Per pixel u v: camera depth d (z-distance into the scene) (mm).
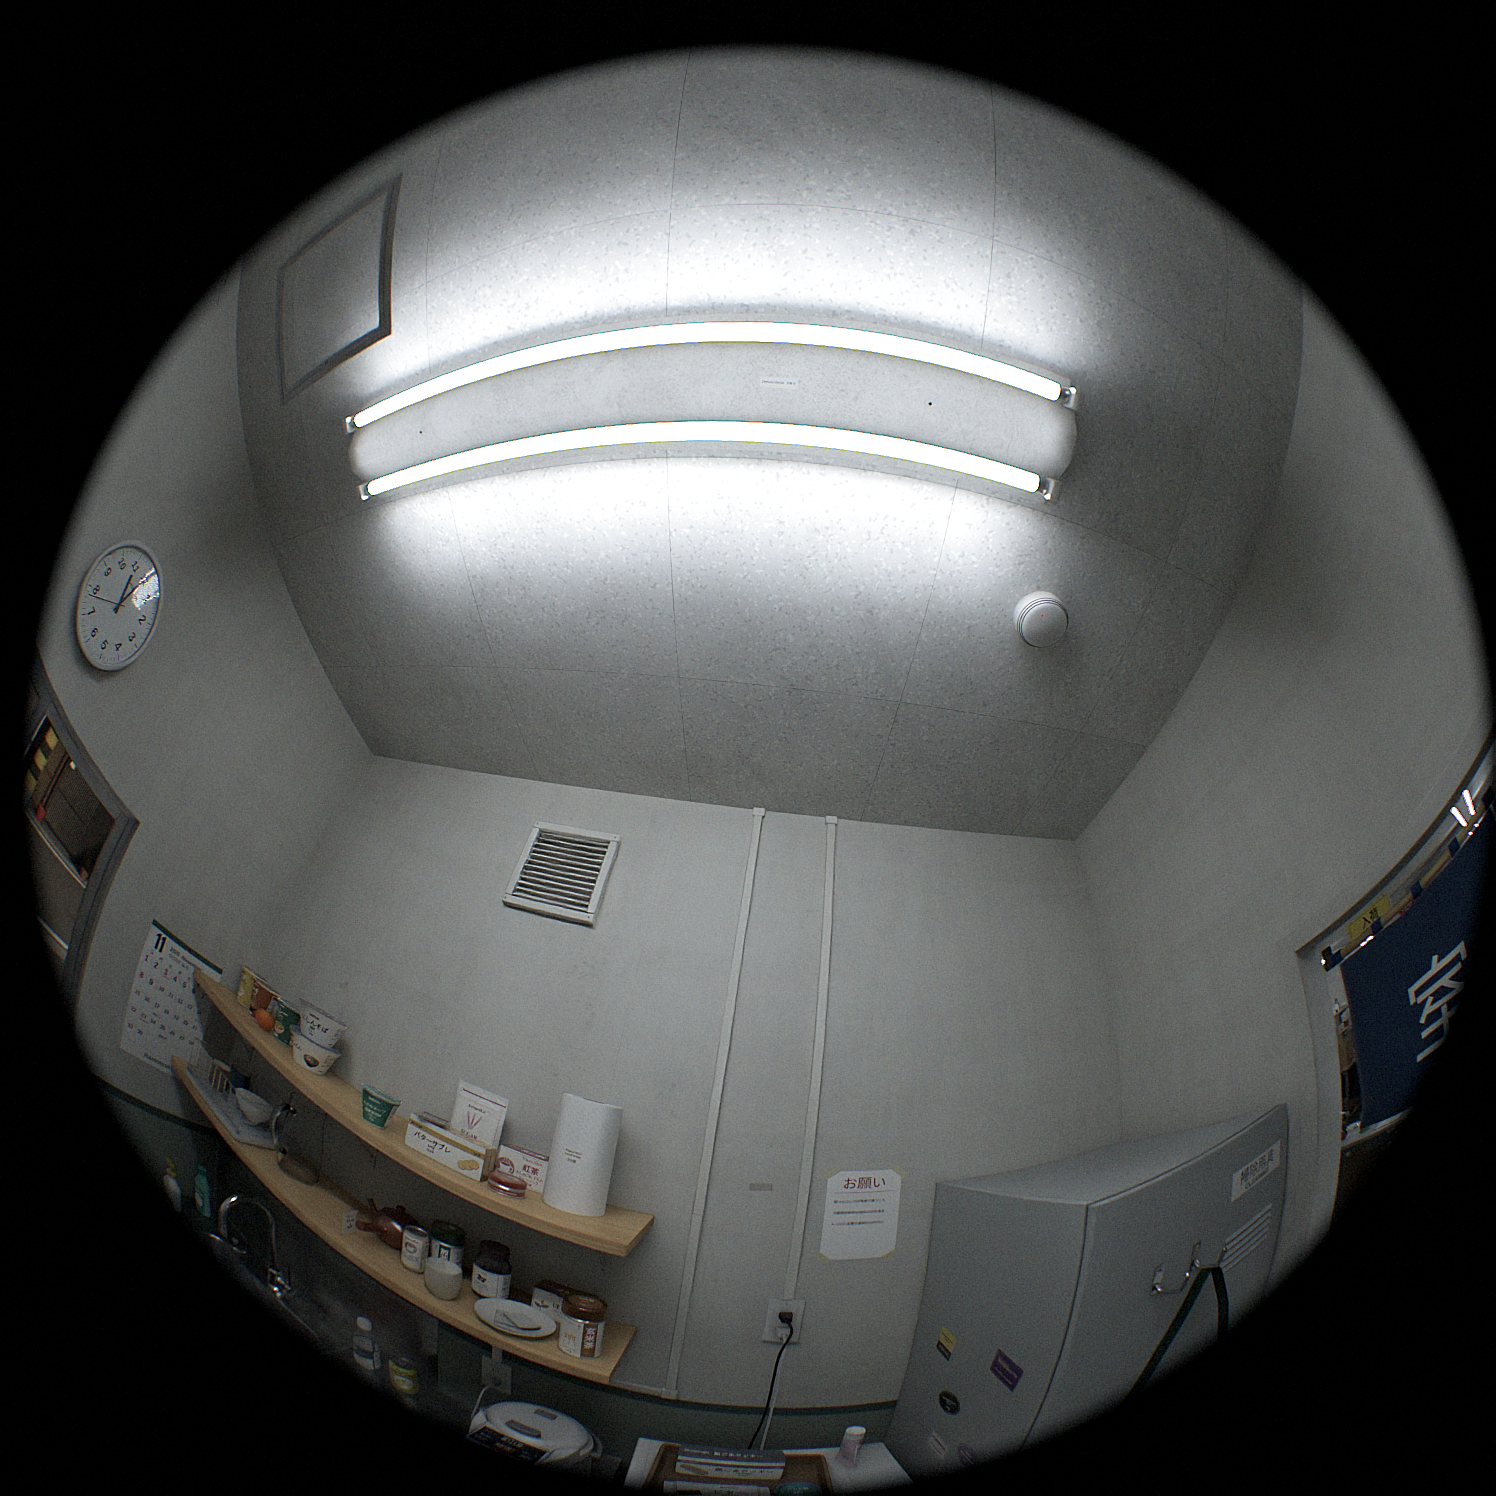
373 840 1083
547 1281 400
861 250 324
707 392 478
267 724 807
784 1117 736
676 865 1125
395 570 772
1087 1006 861
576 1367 188
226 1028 509
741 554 738
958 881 1118
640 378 462
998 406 431
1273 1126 205
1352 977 212
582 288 380
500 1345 183
